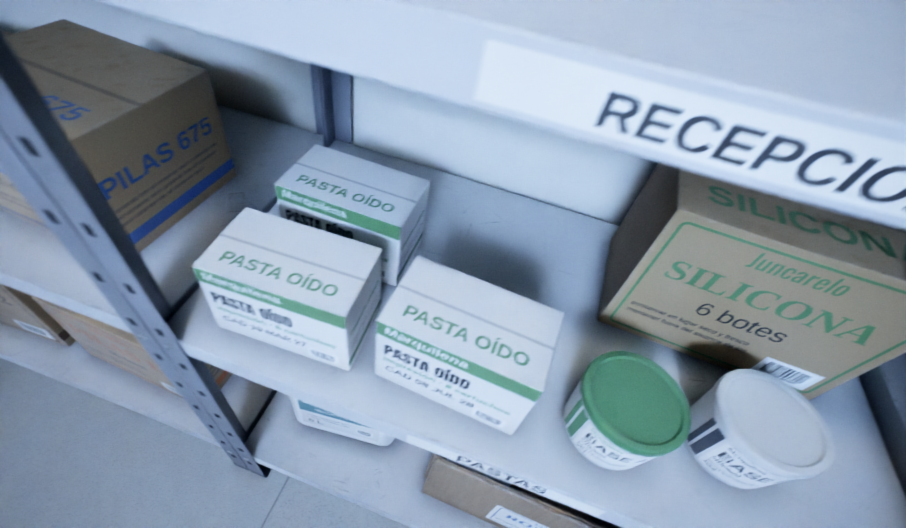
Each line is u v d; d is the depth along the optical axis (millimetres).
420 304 402
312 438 796
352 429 749
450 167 719
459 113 645
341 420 729
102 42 534
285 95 724
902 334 407
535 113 158
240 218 446
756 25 171
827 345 445
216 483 836
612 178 638
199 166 568
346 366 455
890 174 136
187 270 523
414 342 385
